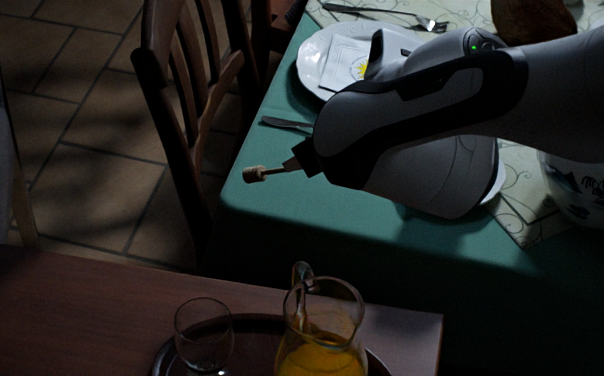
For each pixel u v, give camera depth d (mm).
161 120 1568
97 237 2428
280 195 1489
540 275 1400
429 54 1080
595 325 1420
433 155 1031
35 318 1401
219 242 1526
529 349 1492
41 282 1442
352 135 1004
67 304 1418
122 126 2672
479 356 1527
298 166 1323
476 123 913
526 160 1538
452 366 2205
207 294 1433
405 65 1111
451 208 1069
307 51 1666
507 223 1457
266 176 1403
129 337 1384
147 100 1546
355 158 1006
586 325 1424
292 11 2231
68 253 2395
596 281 1392
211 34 1775
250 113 2004
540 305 1431
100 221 2461
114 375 1344
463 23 1748
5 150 2039
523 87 880
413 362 1364
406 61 1113
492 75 895
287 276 1523
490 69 899
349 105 1017
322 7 1771
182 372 1345
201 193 1688
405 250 1433
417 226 1454
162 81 1511
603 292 1386
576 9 1782
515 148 1554
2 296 1425
